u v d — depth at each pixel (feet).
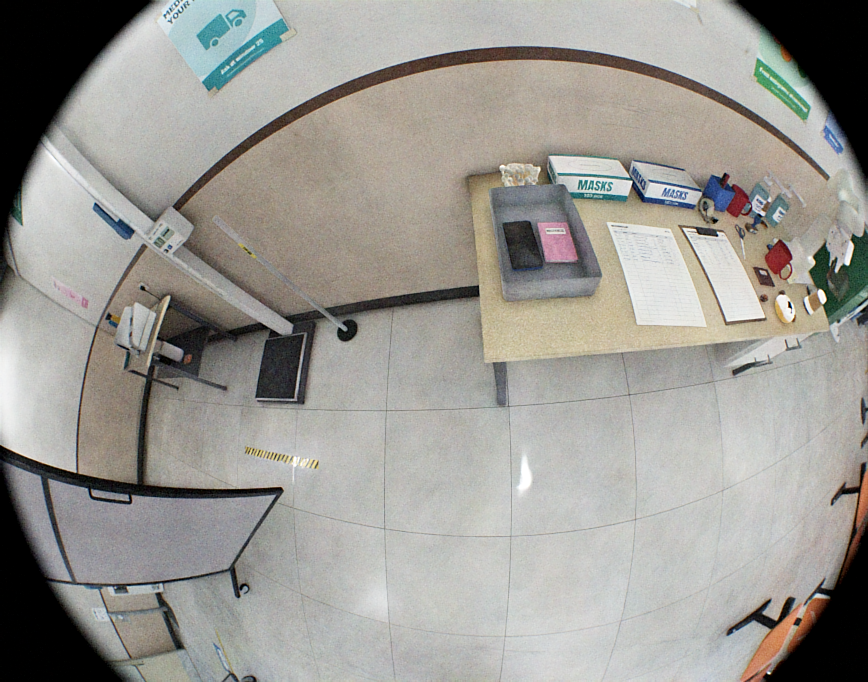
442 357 4.384
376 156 2.090
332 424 4.423
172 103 0.729
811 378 1.967
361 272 3.918
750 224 1.369
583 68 1.075
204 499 2.116
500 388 2.854
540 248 1.854
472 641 2.628
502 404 3.910
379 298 4.666
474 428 3.896
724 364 2.251
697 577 1.981
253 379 5.247
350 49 1.011
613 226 1.791
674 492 2.768
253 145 1.644
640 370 3.555
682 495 2.700
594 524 2.993
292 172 2.095
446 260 3.710
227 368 5.639
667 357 3.484
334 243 3.254
